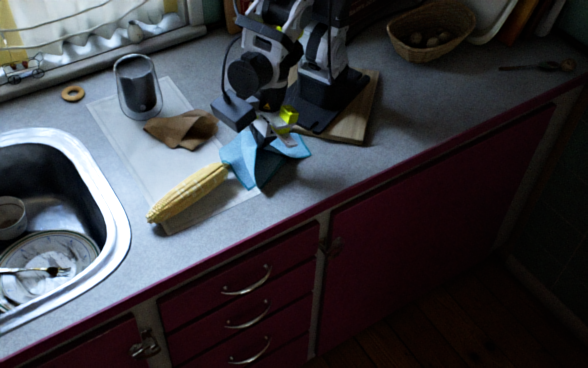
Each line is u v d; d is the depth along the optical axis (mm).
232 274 1261
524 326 2023
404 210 1494
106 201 1243
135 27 1473
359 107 1409
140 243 1186
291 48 1093
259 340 1531
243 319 1415
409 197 1463
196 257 1170
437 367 1926
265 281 1373
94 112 1392
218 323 1363
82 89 1428
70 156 1310
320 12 1258
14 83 1401
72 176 1337
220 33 1578
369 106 1412
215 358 1465
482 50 1565
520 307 2062
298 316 1564
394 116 1416
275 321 1511
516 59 1546
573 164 1737
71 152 1317
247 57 1054
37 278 1291
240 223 1221
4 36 1356
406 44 1538
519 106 1446
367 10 1608
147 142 1343
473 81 1495
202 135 1356
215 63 1509
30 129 1353
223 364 1509
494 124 1437
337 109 1388
